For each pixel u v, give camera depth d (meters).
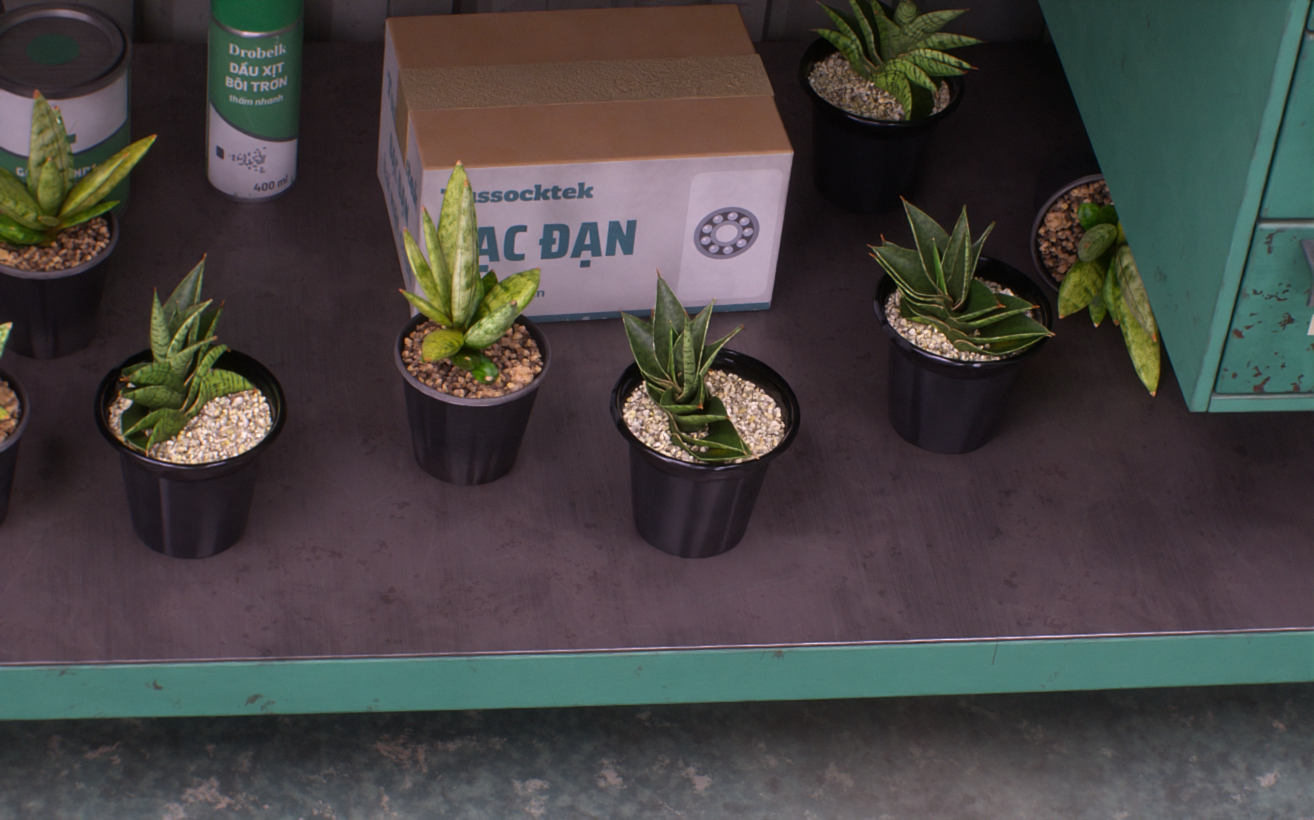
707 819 2.346
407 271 2.432
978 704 2.455
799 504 2.331
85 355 2.363
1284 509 2.381
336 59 2.646
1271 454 2.423
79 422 2.312
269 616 2.198
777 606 2.257
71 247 2.317
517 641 2.207
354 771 2.342
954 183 2.614
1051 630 2.268
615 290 2.432
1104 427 2.424
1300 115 2.005
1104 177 2.315
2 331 2.140
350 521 2.271
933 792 2.387
